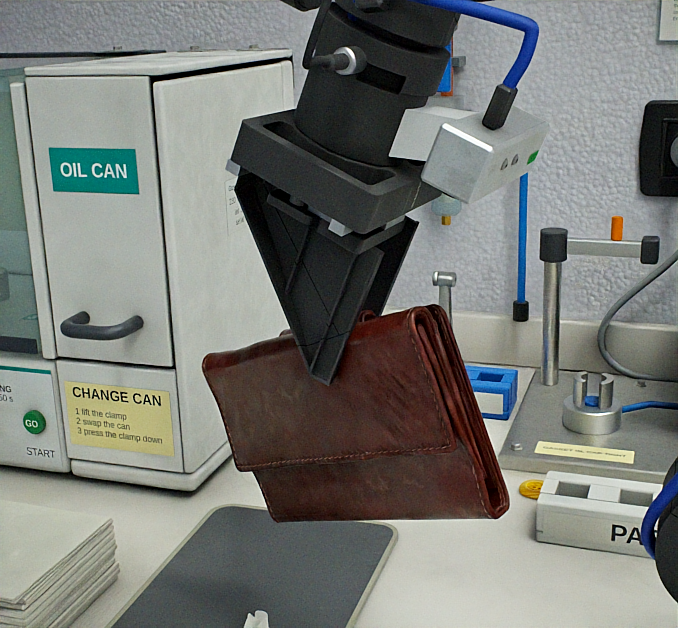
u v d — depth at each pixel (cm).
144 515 72.7
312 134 44.5
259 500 74.4
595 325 96.2
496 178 42.0
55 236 71.7
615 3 89.1
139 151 67.5
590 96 92.0
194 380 72.9
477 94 95.3
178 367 71.4
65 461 77.5
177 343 70.9
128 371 72.9
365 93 43.0
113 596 62.7
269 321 85.6
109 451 75.6
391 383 46.6
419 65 42.6
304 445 52.5
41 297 73.6
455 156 40.0
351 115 43.5
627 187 93.3
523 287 96.7
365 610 60.5
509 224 97.9
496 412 87.2
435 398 45.0
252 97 79.3
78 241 71.2
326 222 44.4
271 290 85.6
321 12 37.6
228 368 54.9
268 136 42.9
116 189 68.9
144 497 75.4
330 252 46.7
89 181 69.4
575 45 91.2
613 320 97.2
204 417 74.9
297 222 47.0
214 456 77.3
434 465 47.6
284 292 47.9
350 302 46.9
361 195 41.7
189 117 69.6
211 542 68.0
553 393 89.7
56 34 108.1
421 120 43.6
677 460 47.9
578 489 69.2
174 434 73.2
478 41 93.9
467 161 39.8
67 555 58.9
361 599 61.0
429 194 48.5
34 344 74.8
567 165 94.5
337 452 50.8
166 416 72.9
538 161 95.3
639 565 64.3
